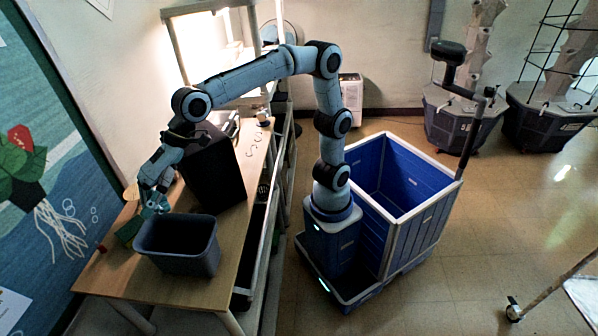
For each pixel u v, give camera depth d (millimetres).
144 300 692
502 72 2636
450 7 2327
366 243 1419
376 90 2939
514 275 1529
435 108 2243
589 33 1810
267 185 1542
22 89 640
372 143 1652
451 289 1527
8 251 603
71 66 798
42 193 692
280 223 1805
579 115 1928
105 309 911
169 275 749
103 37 926
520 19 2307
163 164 605
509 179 2157
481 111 1042
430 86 2506
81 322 806
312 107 3145
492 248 1693
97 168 899
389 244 1223
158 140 1305
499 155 2407
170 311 1088
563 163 2231
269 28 2267
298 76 2927
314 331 1444
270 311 1461
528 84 2417
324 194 1195
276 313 1459
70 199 784
